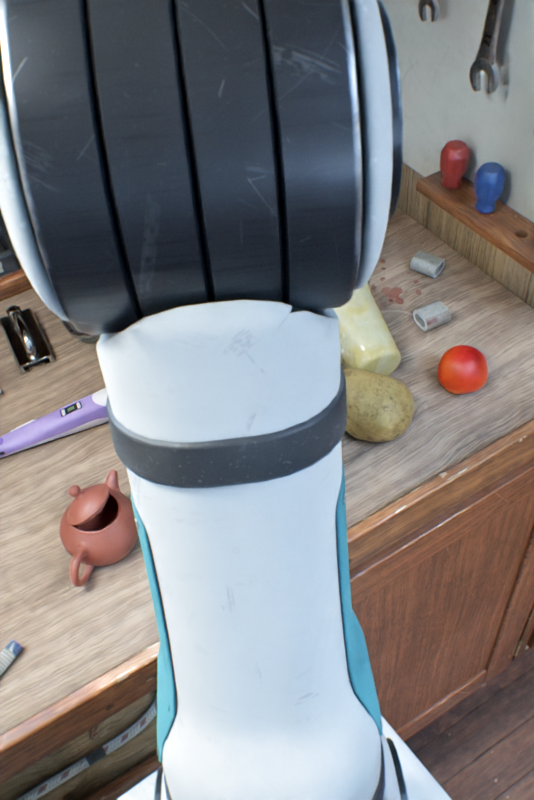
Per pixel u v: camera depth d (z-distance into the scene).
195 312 0.206
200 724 0.301
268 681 0.285
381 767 0.345
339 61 0.177
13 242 0.199
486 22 0.849
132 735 1.074
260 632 0.272
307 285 0.209
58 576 0.823
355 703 0.313
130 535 0.812
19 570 0.830
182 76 0.178
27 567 0.832
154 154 0.180
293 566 0.260
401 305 1.053
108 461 0.915
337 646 0.293
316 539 0.260
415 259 1.082
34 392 0.991
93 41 0.176
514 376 0.962
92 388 0.990
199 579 0.260
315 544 0.261
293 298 0.215
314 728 0.300
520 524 1.073
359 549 0.830
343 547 0.277
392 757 0.421
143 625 0.782
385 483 0.873
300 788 0.302
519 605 1.286
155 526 0.256
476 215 0.972
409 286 1.076
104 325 0.218
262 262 0.198
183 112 0.178
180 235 0.190
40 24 0.176
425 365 0.982
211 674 0.284
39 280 0.202
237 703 0.289
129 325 0.221
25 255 0.196
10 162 0.183
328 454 0.245
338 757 0.305
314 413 0.235
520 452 0.900
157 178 0.182
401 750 0.555
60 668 0.759
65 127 0.177
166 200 0.185
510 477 0.952
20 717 0.731
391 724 1.335
